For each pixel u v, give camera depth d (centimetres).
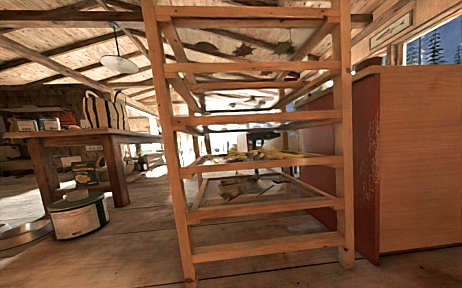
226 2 178.0
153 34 32.3
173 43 39.5
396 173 40.9
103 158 288.6
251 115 35.9
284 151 69.2
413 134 40.1
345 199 40.4
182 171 35.8
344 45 36.1
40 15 136.7
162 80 33.4
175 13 32.2
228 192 48.4
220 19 34.2
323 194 44.7
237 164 36.8
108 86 291.9
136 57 354.6
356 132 44.3
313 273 42.2
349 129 38.4
